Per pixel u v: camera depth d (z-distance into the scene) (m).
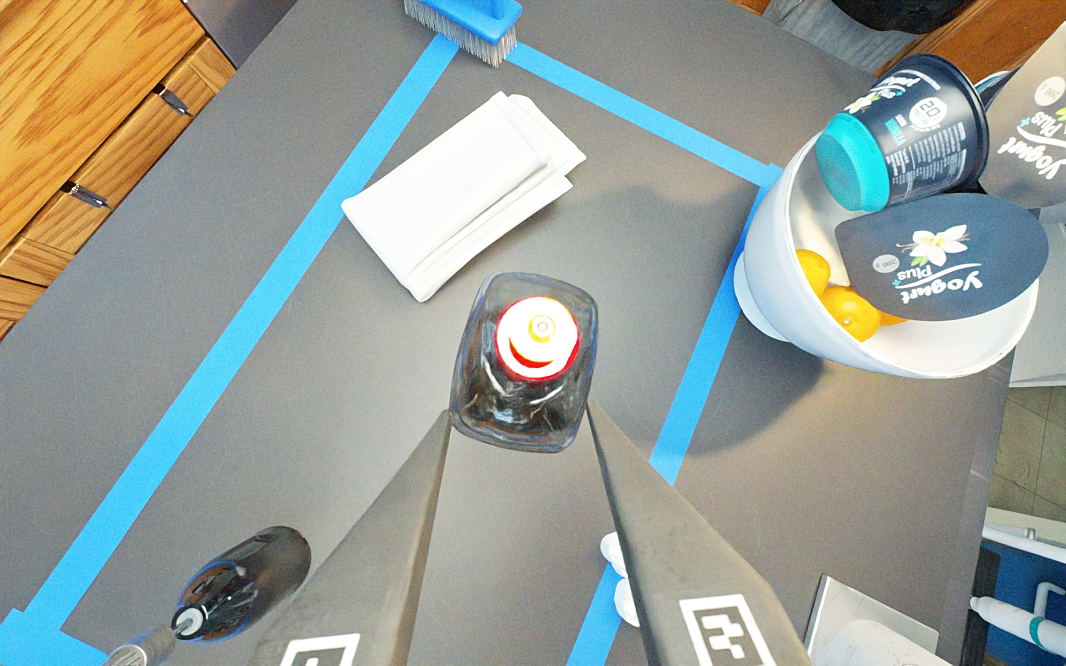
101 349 0.344
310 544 0.332
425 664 0.324
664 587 0.108
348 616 0.104
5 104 0.428
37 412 0.329
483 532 0.349
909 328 0.361
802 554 0.377
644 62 0.475
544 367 0.121
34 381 0.333
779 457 0.394
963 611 0.387
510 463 0.364
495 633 0.334
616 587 0.352
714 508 0.377
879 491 0.399
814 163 0.355
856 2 0.918
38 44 0.430
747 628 0.098
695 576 0.110
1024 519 0.953
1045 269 1.389
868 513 0.393
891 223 0.289
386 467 0.351
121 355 0.345
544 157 0.357
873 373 0.425
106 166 0.538
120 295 0.355
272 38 0.425
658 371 0.398
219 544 0.325
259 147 0.398
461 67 0.445
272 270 0.375
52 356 0.339
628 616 0.340
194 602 0.241
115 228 0.366
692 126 0.464
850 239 0.312
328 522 0.337
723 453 0.389
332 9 0.441
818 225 0.405
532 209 0.374
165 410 0.340
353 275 0.383
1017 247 0.253
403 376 0.369
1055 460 1.401
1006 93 0.241
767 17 1.169
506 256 0.405
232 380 0.351
